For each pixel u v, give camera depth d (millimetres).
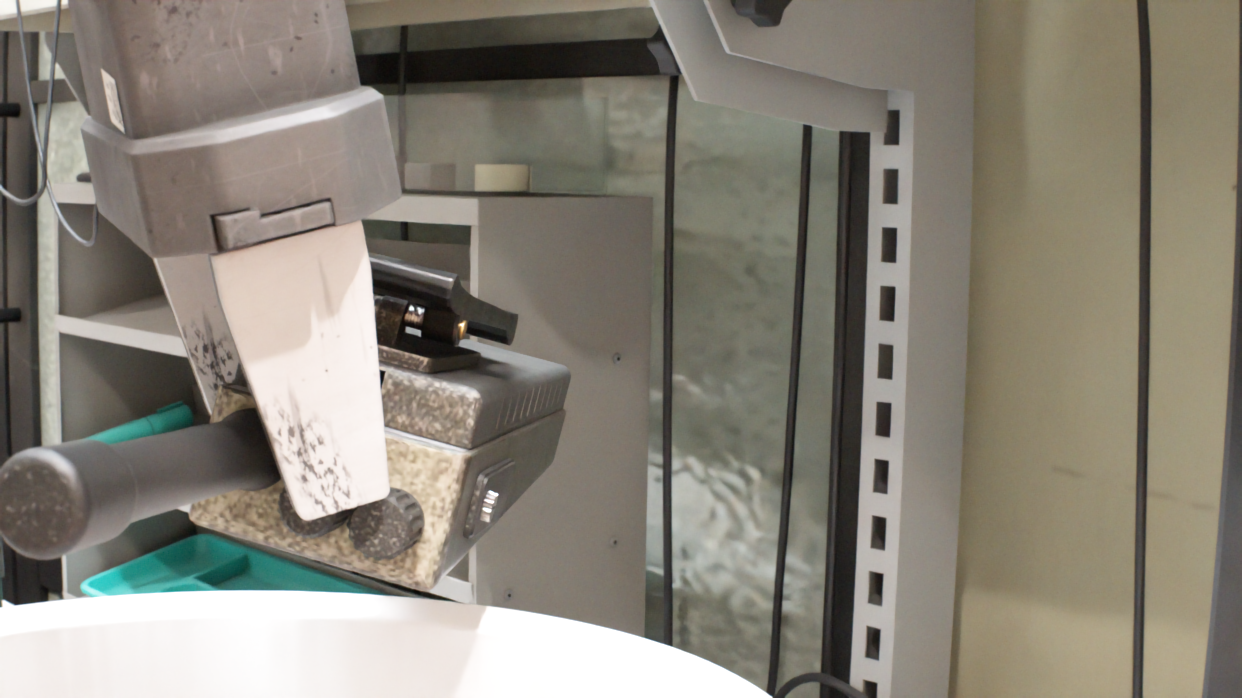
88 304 1430
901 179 951
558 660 489
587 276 1057
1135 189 972
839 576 1089
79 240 1003
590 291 1060
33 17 1273
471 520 404
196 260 437
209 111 346
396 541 373
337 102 344
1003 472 1053
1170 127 952
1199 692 957
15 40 1931
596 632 488
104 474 280
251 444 366
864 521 985
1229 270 930
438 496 387
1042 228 1021
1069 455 1017
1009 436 1048
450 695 507
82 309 1426
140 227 351
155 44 339
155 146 337
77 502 270
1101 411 999
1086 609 1013
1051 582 1031
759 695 428
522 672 496
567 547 1066
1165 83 952
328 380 359
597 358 1069
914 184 947
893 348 993
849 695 993
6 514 271
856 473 1075
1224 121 925
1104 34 979
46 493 270
